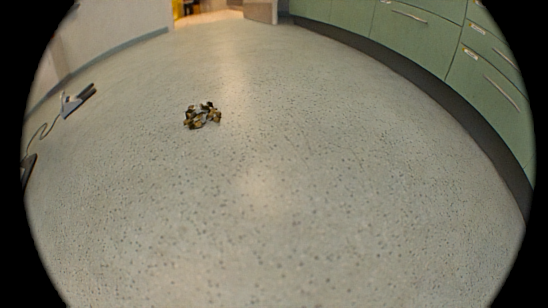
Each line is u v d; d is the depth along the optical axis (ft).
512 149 0.802
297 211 0.925
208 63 2.305
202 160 1.126
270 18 4.734
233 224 0.865
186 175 1.044
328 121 1.427
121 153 1.143
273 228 0.861
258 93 1.683
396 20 1.890
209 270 0.702
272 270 0.725
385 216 0.897
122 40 4.991
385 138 1.332
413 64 2.149
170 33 5.421
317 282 0.687
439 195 0.971
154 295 0.568
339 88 1.839
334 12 3.062
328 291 0.656
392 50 2.421
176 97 1.667
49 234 0.520
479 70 1.020
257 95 1.657
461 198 0.938
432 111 1.768
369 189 1.017
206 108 1.458
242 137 1.273
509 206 0.783
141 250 0.708
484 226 0.738
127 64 2.986
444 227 0.808
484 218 0.783
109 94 1.937
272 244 0.807
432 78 1.916
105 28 4.008
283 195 0.985
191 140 1.245
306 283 0.685
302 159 1.156
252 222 0.877
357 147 1.247
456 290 0.508
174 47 3.331
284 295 0.648
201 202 0.933
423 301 0.537
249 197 0.970
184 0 11.806
